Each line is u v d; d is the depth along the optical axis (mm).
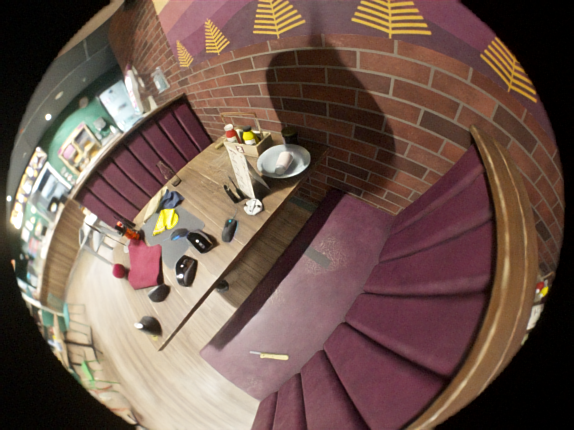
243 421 365
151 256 505
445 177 388
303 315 585
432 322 163
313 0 180
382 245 693
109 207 822
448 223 290
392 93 355
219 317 986
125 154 812
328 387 221
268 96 652
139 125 820
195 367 718
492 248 119
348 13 189
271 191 607
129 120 1854
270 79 560
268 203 578
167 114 948
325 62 388
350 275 649
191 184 717
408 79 284
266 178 649
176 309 397
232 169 719
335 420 89
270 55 449
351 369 236
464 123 251
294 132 663
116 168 788
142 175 983
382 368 168
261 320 593
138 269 478
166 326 360
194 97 945
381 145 542
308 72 454
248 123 907
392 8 107
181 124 1090
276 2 215
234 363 472
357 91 424
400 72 281
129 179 907
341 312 565
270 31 344
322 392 213
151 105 1174
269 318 595
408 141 451
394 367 148
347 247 723
